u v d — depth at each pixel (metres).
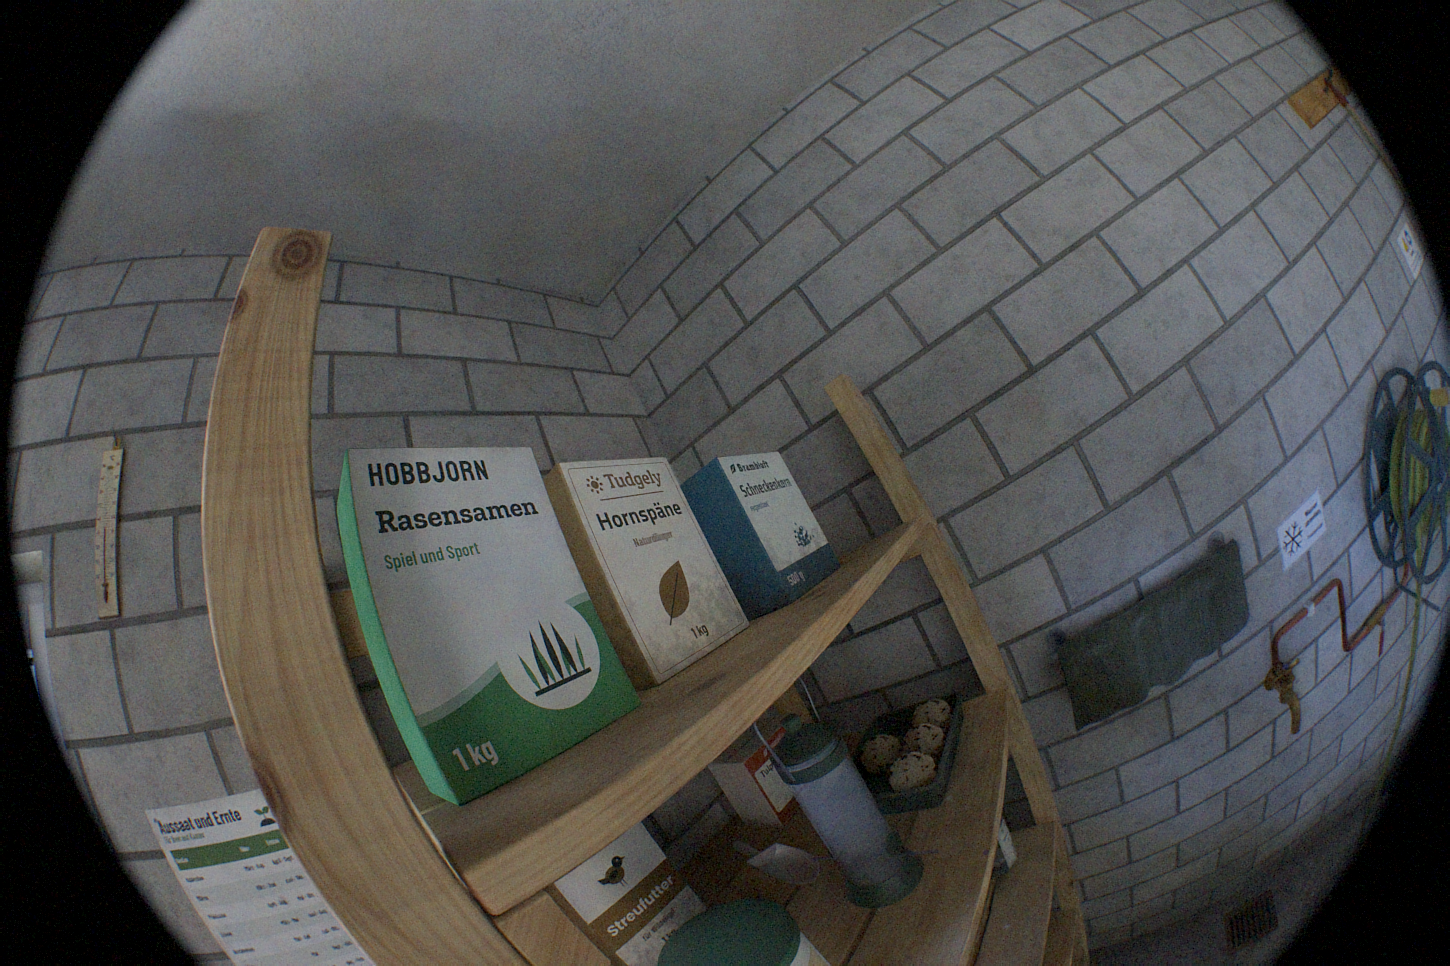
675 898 0.308
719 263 0.832
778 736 0.550
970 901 0.194
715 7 0.420
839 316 0.705
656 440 0.952
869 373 0.687
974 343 0.584
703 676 0.233
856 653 0.737
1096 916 0.360
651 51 0.476
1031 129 0.449
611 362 0.976
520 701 0.169
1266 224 0.206
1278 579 0.273
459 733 0.137
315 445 0.380
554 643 0.202
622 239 0.906
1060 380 0.513
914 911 0.216
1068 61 0.351
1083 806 0.465
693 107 0.633
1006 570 0.583
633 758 0.127
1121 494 0.470
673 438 0.937
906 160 0.591
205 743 0.112
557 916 0.066
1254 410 0.306
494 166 0.557
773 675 0.189
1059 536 0.532
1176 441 0.407
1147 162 0.337
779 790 0.494
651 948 0.245
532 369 0.769
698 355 0.881
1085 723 0.441
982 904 0.189
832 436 0.735
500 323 0.757
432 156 0.461
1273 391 0.274
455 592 0.173
